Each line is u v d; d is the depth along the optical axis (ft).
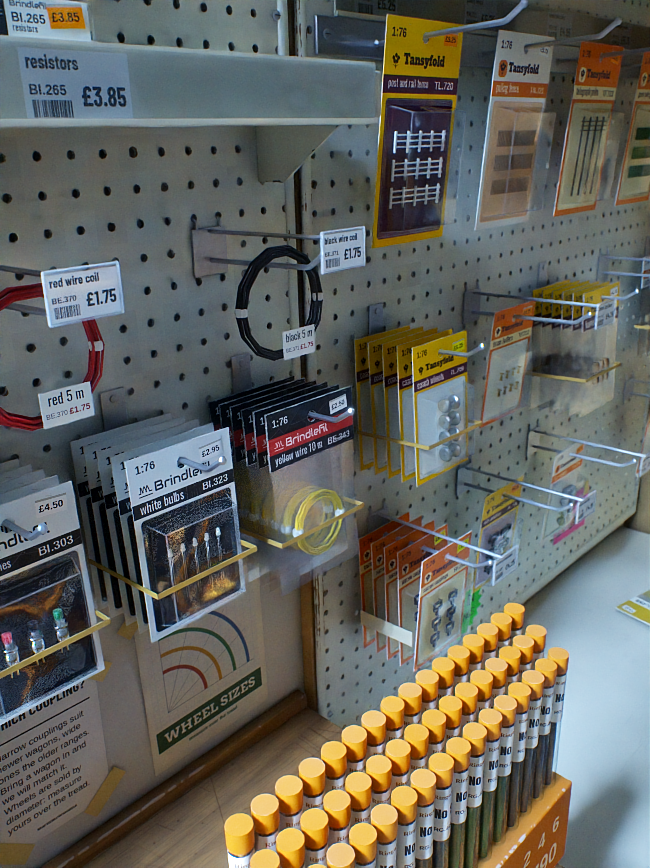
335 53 2.266
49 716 2.177
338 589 2.888
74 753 2.270
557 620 4.134
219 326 2.199
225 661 2.649
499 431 3.498
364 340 2.614
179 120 1.449
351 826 1.647
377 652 2.958
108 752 2.370
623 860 2.767
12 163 1.684
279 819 1.542
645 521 5.040
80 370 1.914
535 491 3.901
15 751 2.122
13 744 2.112
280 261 2.311
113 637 2.284
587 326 3.241
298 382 2.338
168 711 2.507
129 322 1.984
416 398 2.483
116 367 1.986
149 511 1.810
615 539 4.937
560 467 3.590
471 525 3.507
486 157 2.669
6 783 2.124
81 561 1.702
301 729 2.854
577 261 3.672
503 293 3.258
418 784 1.670
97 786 2.362
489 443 3.457
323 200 2.382
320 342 2.516
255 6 2.045
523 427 3.655
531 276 3.394
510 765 1.952
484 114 2.880
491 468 3.522
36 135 1.708
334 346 2.569
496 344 2.942
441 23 2.292
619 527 5.087
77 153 1.784
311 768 1.613
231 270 2.185
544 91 2.803
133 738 2.431
